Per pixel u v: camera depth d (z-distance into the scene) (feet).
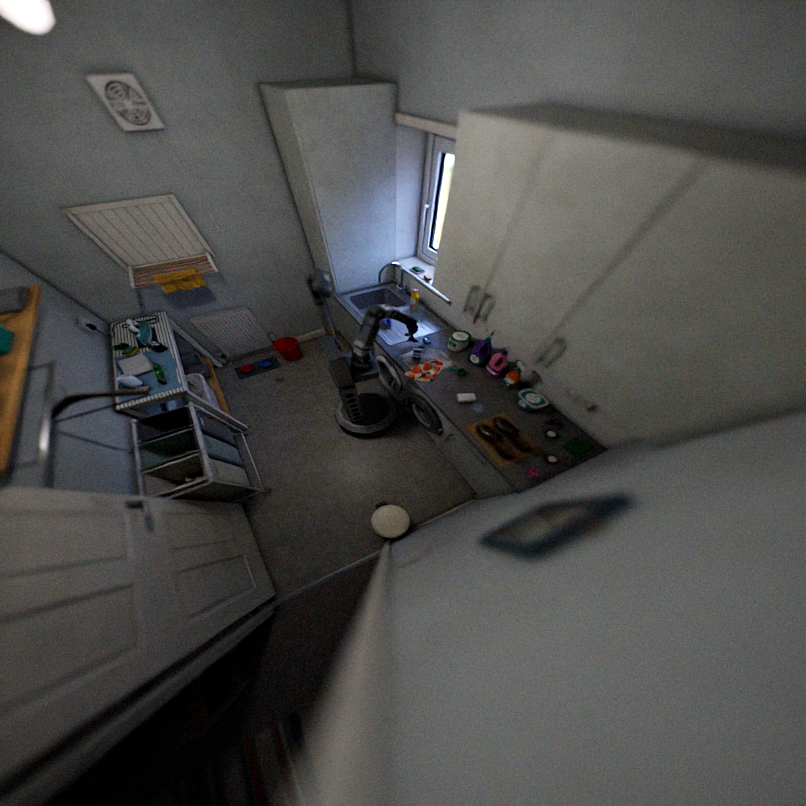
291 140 4.624
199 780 4.289
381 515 5.546
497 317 3.809
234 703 4.794
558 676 0.644
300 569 5.994
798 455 1.215
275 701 4.804
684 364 2.263
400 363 5.879
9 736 1.828
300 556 6.144
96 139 4.417
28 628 2.219
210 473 4.841
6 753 1.780
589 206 2.230
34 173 4.466
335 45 4.552
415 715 0.725
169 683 2.984
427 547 3.183
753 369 1.934
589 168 2.101
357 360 5.077
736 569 0.722
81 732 2.218
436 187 5.609
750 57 1.847
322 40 4.454
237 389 9.082
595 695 0.559
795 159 1.557
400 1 3.585
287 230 6.781
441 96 3.808
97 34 3.667
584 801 0.408
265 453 7.674
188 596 3.766
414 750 0.623
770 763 0.363
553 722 0.544
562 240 2.546
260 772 4.331
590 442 4.675
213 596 4.164
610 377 2.874
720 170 1.602
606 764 0.440
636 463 2.566
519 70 2.928
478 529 2.865
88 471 4.133
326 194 5.249
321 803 0.553
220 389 8.227
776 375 1.855
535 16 2.607
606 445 4.625
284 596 5.705
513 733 0.558
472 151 2.819
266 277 7.639
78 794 2.474
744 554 0.763
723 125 2.072
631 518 1.360
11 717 1.888
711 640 0.563
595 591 0.904
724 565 0.756
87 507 3.264
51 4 3.387
